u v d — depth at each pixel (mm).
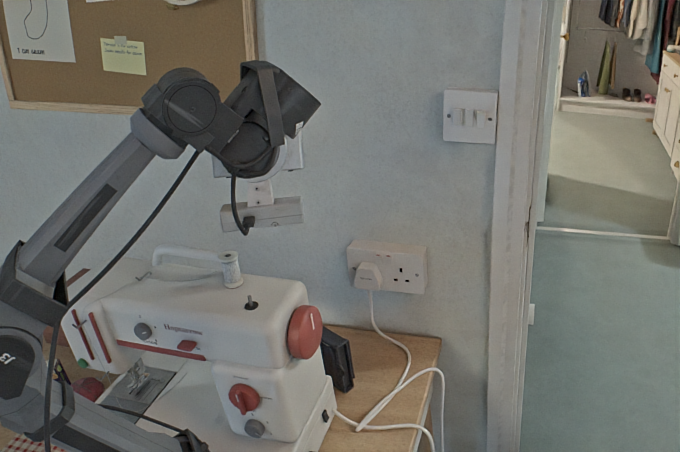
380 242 941
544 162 2963
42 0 719
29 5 720
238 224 458
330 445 743
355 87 825
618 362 2074
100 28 749
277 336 588
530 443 1656
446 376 1079
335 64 808
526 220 931
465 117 821
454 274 974
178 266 649
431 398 1107
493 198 893
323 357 824
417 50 804
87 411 417
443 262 963
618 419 1793
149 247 940
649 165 4222
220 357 588
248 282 643
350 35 790
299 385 651
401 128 856
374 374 900
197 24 760
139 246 939
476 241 946
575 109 5461
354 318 1014
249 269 964
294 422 635
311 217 919
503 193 888
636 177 3950
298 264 960
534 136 868
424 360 952
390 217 923
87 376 754
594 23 5611
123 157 377
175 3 716
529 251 1007
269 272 967
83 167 863
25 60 761
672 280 2682
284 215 531
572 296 2467
